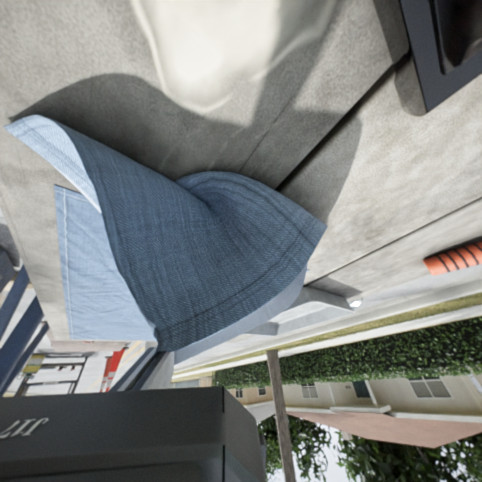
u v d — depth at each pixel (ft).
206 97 0.405
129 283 0.399
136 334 2.010
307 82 0.399
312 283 1.301
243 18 0.318
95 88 0.377
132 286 0.401
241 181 0.497
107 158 0.388
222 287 0.452
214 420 0.200
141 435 0.183
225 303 0.425
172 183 0.505
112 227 0.381
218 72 0.370
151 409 0.211
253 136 0.478
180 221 0.503
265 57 0.362
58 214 0.621
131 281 0.401
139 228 0.424
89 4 0.296
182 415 0.205
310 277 1.212
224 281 0.460
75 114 0.409
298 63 0.373
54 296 1.115
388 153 0.549
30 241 0.718
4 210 0.594
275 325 2.103
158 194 0.460
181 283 0.461
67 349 12.723
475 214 0.817
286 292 0.753
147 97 0.396
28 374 14.494
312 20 0.329
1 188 0.533
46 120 0.372
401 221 0.817
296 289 0.780
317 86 0.406
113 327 1.727
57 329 1.640
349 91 0.418
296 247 0.455
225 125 0.452
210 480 0.170
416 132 0.506
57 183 0.535
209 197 0.601
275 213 0.478
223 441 0.182
